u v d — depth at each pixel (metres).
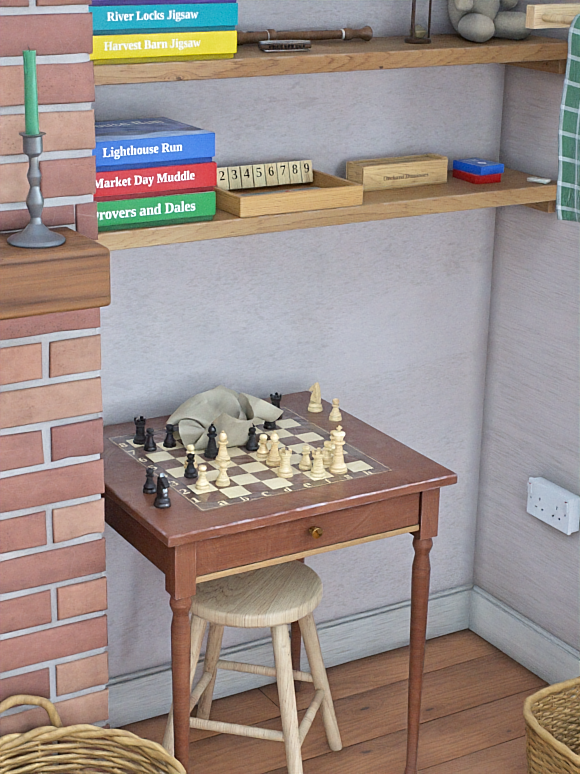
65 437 2.585
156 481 2.835
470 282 3.526
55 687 2.730
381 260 3.376
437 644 3.750
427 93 3.309
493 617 3.729
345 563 3.579
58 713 2.744
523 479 3.564
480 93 3.382
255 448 2.993
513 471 3.593
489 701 3.495
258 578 3.072
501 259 3.511
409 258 3.414
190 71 2.737
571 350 3.344
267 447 3.012
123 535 2.868
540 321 3.422
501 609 3.699
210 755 3.261
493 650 3.727
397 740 3.331
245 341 3.253
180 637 2.710
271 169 3.096
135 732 3.342
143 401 3.167
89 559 2.682
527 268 3.433
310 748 3.294
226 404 3.035
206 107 3.043
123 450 2.982
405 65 2.971
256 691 3.519
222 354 3.233
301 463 2.904
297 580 3.063
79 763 2.714
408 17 3.227
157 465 2.911
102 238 2.744
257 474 2.876
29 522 2.599
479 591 3.774
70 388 2.564
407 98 3.285
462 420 3.637
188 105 3.021
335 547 2.836
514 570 3.649
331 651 3.617
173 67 2.718
